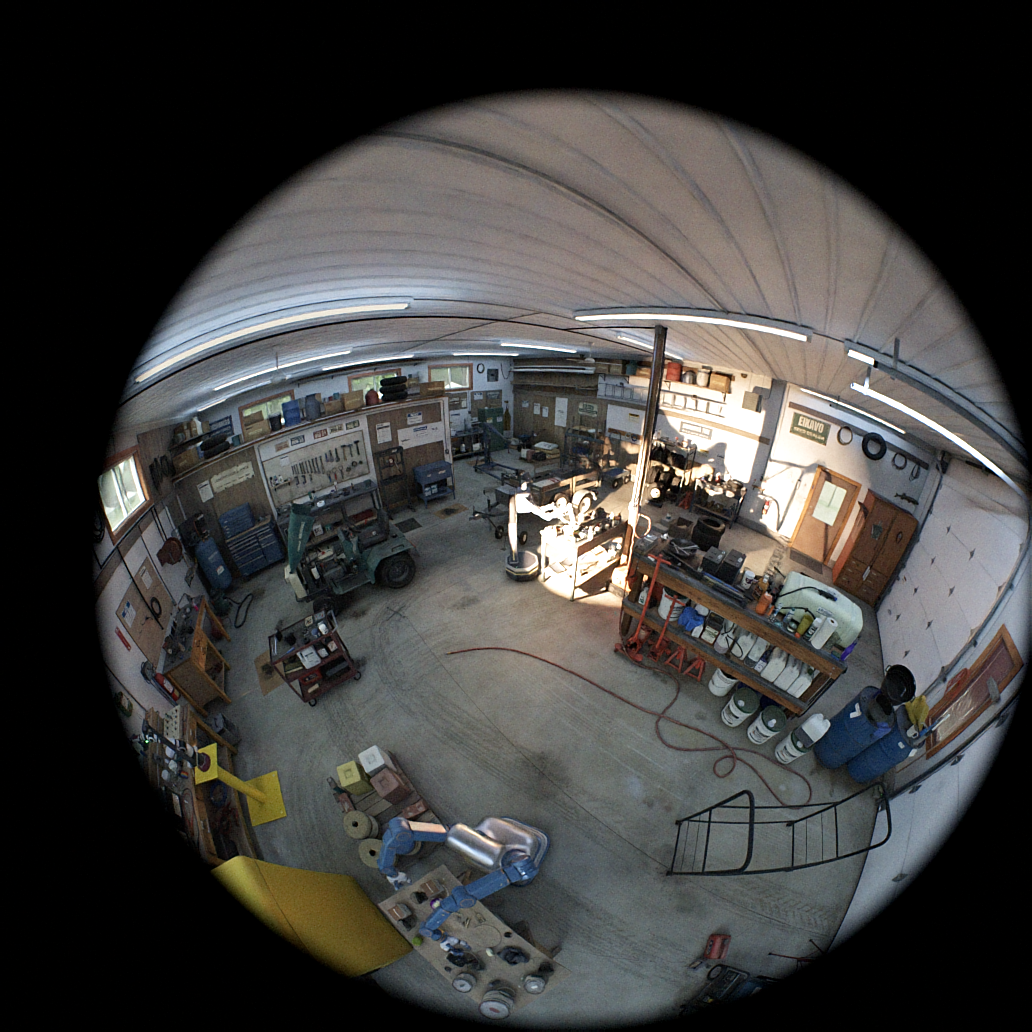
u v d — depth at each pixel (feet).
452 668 10.271
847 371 6.306
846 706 6.647
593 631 12.349
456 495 23.282
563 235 3.019
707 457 22.240
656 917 3.705
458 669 10.268
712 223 1.953
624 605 11.288
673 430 23.305
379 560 11.957
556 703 9.485
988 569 3.434
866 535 13.251
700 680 10.347
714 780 7.053
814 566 17.768
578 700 9.627
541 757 7.845
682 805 6.498
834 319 3.260
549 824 6.125
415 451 20.137
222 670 6.854
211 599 8.993
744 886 3.976
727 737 8.278
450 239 2.819
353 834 4.107
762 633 7.622
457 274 4.562
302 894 1.649
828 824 4.755
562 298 7.045
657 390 10.701
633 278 4.789
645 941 3.108
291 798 4.782
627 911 3.952
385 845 2.483
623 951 2.906
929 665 5.867
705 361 17.465
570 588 14.581
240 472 10.760
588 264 4.161
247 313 2.478
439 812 5.996
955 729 2.828
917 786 3.162
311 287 2.954
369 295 4.563
